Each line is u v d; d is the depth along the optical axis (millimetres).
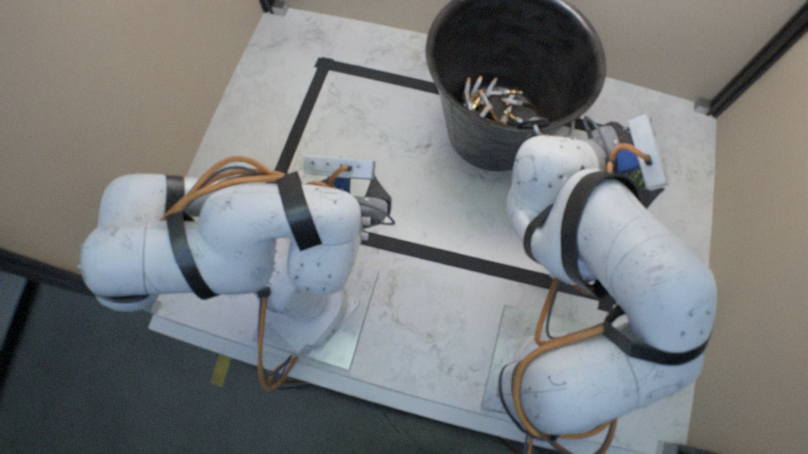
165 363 1660
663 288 355
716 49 871
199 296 489
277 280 628
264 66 1079
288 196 484
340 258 520
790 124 736
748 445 646
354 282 912
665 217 957
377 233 953
